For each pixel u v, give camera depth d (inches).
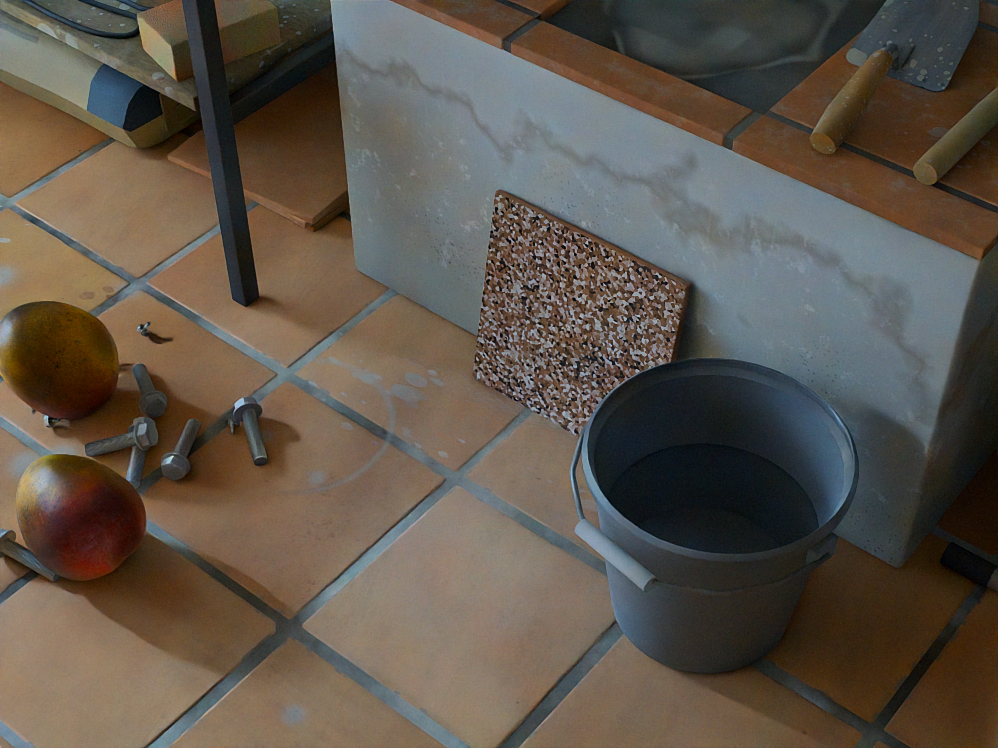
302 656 61.65
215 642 62.16
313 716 59.68
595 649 61.79
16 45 85.91
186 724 59.54
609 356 66.48
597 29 62.70
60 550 61.47
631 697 60.14
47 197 82.58
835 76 59.24
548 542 65.62
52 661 61.60
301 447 69.61
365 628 62.57
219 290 77.17
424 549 65.42
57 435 70.29
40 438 70.17
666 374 60.66
